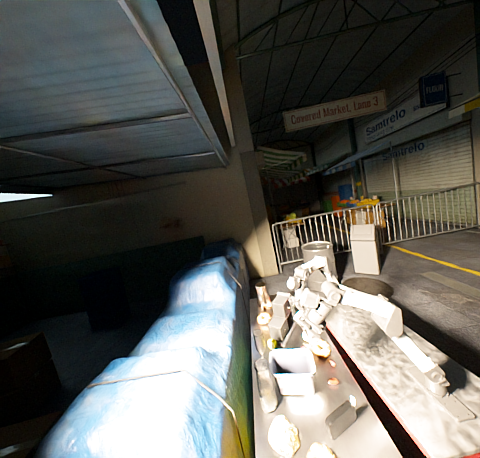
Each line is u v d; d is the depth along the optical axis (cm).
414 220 539.0
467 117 363.9
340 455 61.5
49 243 373.9
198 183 353.6
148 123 135.8
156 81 100.6
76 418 65.7
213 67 138.6
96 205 362.7
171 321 131.8
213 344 107.4
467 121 375.3
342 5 344.5
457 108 302.2
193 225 363.5
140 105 119.8
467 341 160.0
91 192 359.8
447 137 415.9
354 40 427.7
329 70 526.5
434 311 199.1
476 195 350.1
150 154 226.5
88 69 87.1
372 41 429.1
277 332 111.5
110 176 321.9
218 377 85.2
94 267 377.5
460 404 66.5
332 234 572.1
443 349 157.5
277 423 70.8
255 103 592.1
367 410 71.7
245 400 109.2
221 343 108.0
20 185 286.3
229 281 176.0
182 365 79.0
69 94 102.7
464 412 64.2
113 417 63.7
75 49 74.9
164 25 70.6
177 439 57.0
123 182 356.3
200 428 63.7
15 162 195.8
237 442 79.6
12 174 240.5
